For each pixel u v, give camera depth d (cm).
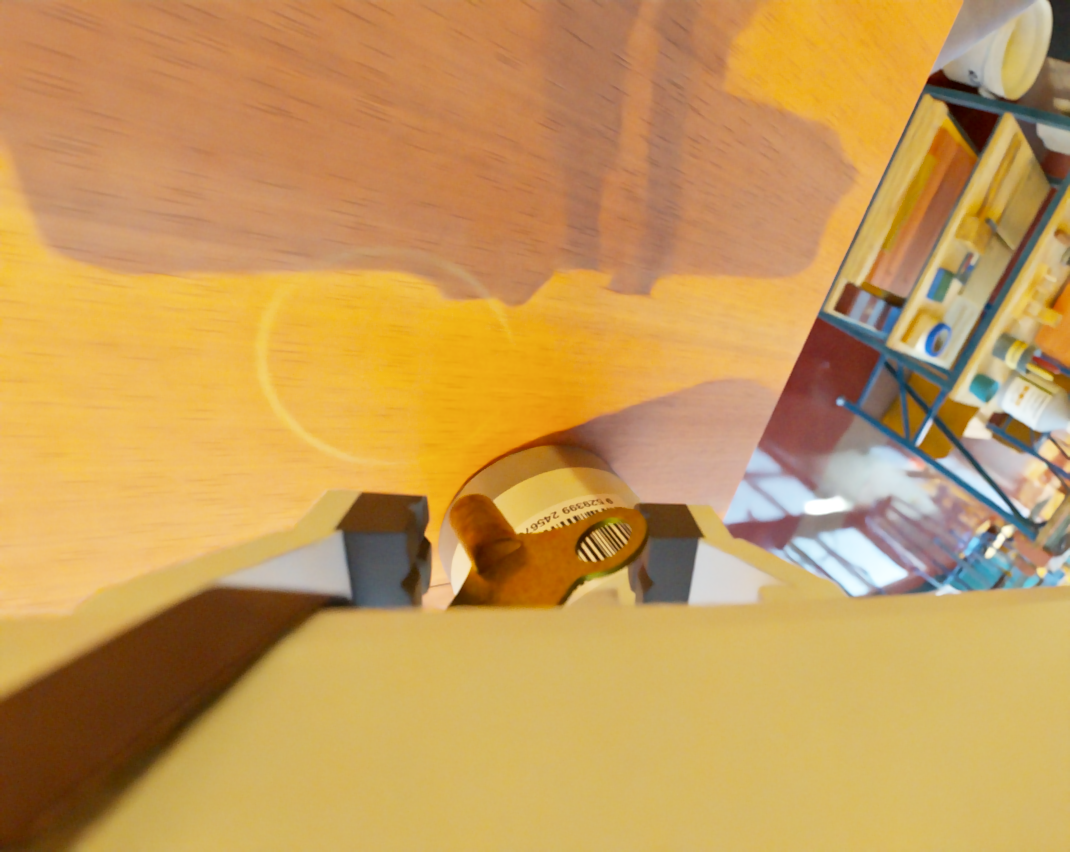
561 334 18.4
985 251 151.9
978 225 132.7
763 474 229.7
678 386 23.9
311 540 6.0
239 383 12.5
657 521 9.0
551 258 16.4
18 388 9.6
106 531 12.1
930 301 151.1
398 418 16.1
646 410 23.5
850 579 396.4
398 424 16.2
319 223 11.7
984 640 5.9
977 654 5.6
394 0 10.1
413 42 10.8
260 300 11.8
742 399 27.5
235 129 9.7
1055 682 5.4
